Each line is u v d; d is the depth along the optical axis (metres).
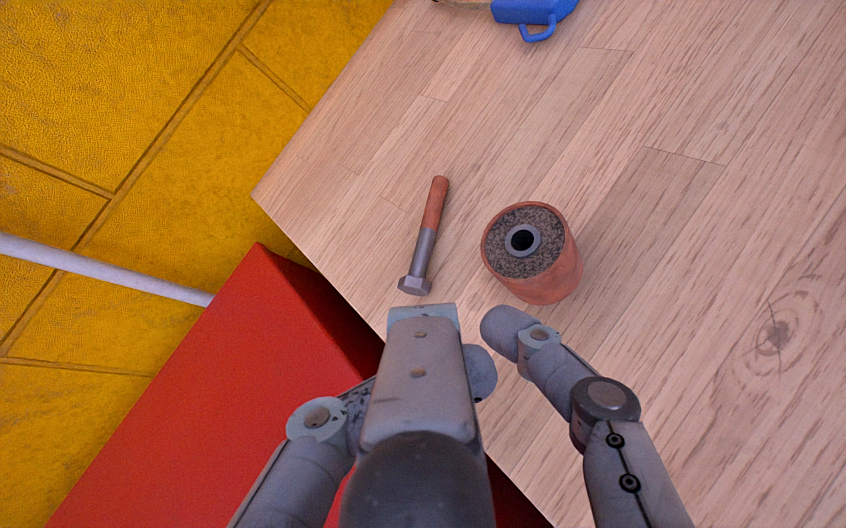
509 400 0.184
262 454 0.264
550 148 0.233
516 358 0.113
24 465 0.406
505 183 0.240
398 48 0.385
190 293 0.404
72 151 0.316
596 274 0.187
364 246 0.288
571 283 0.182
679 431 0.146
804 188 0.156
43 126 0.298
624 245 0.185
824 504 0.120
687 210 0.177
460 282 0.228
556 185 0.220
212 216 0.416
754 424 0.136
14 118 0.286
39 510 0.440
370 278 0.270
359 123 0.365
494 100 0.278
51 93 0.293
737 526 0.128
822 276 0.142
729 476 0.134
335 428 0.081
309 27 0.393
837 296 0.138
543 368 0.099
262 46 0.373
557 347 0.103
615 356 0.168
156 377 0.383
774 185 0.162
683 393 0.150
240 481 0.264
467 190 0.255
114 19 0.297
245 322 0.340
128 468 0.343
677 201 0.181
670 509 0.059
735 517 0.129
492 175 0.249
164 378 0.374
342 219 0.316
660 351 0.160
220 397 0.315
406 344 0.058
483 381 0.098
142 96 0.330
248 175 0.421
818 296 0.141
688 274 0.166
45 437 0.407
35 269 0.336
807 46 0.178
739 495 0.130
